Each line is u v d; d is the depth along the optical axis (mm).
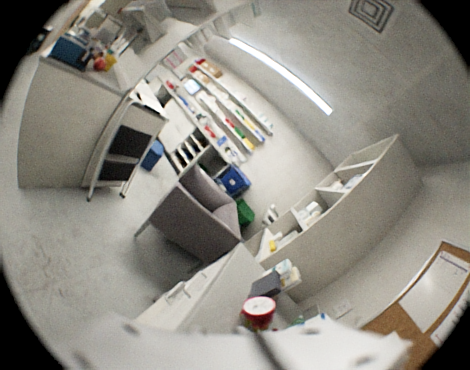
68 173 615
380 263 502
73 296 310
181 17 584
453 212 193
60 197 566
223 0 514
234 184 2303
